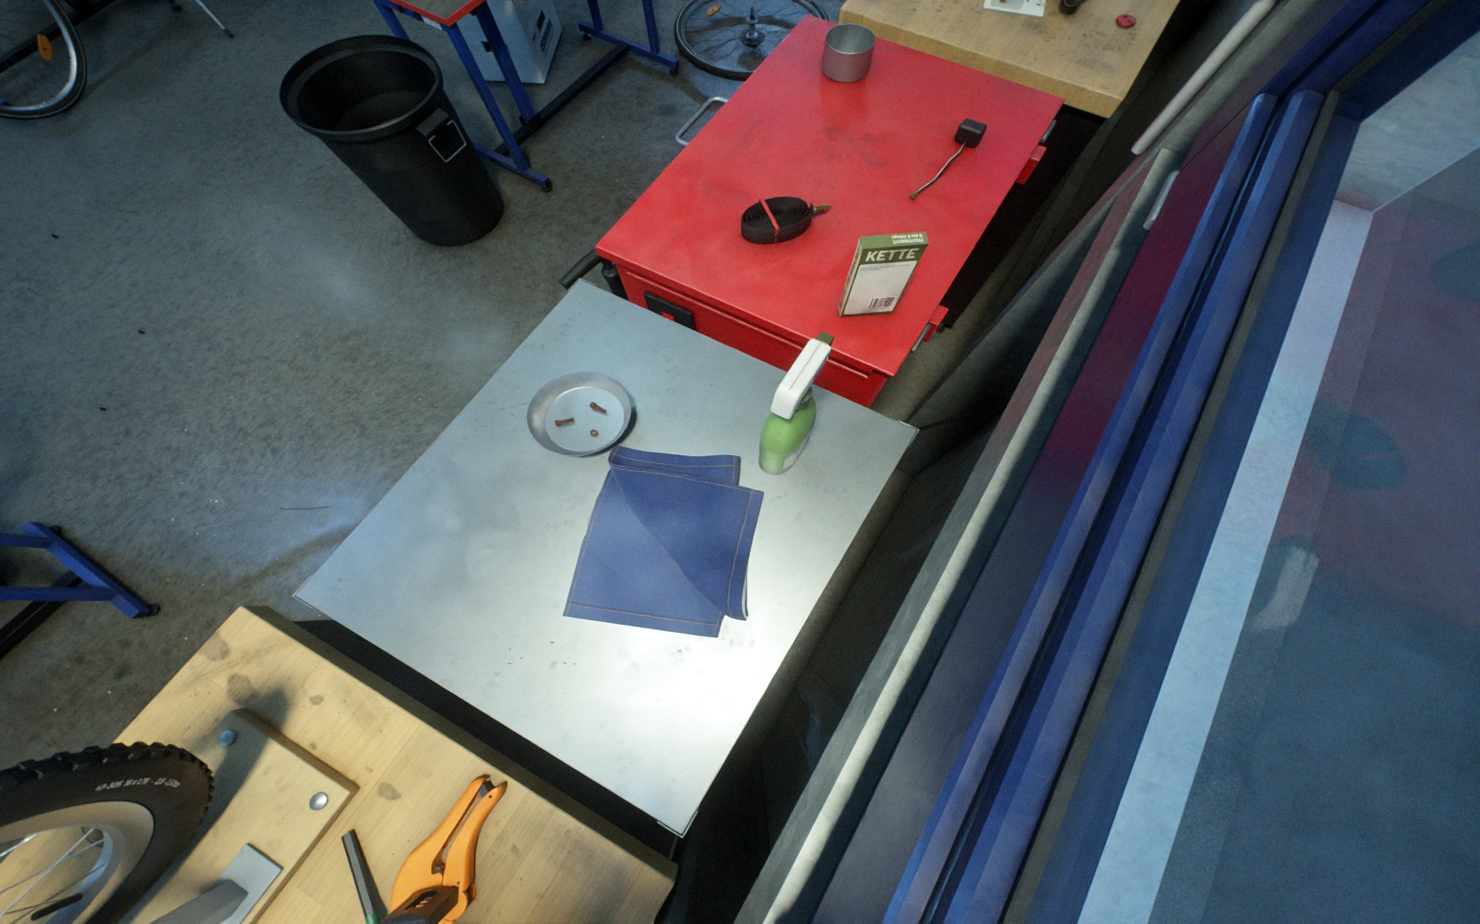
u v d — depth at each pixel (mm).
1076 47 950
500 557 660
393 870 561
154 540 1526
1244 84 390
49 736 1357
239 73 2170
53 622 1451
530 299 1795
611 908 549
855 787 326
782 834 365
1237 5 1186
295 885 557
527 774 615
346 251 1866
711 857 795
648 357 754
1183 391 258
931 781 230
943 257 776
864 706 360
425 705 677
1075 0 955
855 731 348
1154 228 390
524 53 2017
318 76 1506
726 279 765
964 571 370
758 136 858
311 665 629
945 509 997
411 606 641
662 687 610
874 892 221
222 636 640
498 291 1807
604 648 624
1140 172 523
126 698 1386
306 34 2247
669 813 568
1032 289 728
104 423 1649
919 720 277
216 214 1924
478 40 1984
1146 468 246
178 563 1503
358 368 1710
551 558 660
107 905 489
